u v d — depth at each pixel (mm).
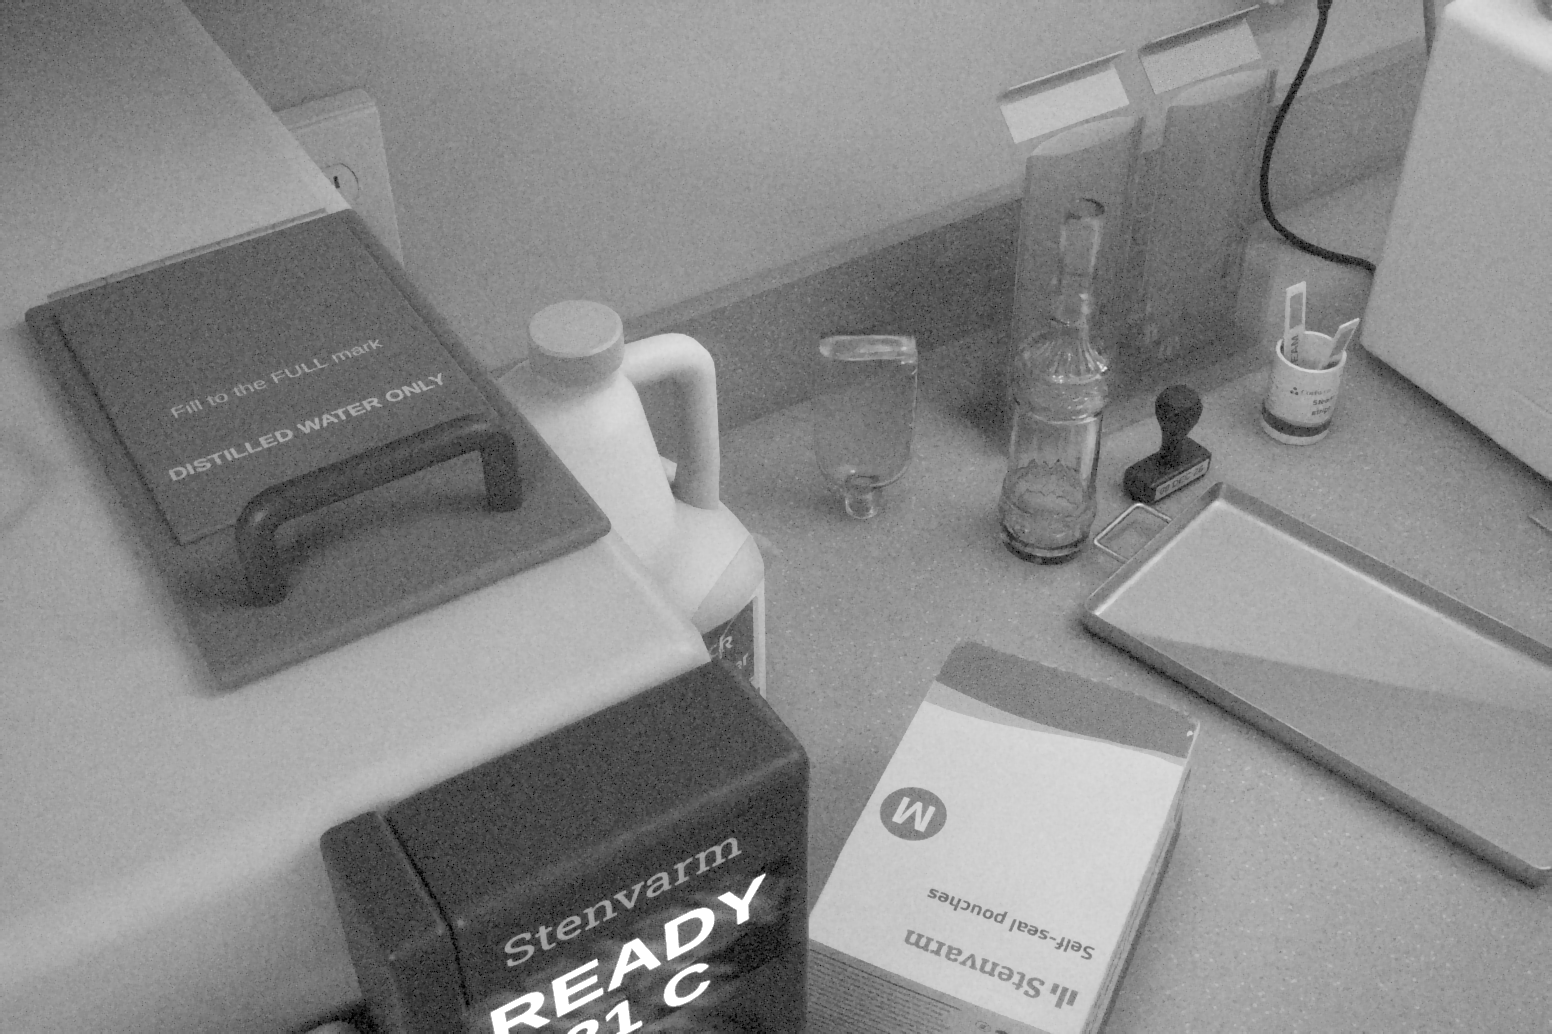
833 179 1148
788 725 1012
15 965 414
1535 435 1138
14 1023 421
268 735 458
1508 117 1067
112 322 570
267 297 580
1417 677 1033
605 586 496
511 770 449
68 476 531
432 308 579
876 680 1036
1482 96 1078
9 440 544
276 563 475
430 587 486
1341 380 1236
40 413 553
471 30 950
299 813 441
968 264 1232
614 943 451
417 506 510
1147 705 895
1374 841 950
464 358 559
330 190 648
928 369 1247
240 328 568
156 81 702
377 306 576
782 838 466
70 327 569
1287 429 1178
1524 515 1135
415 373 550
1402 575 1075
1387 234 1185
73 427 548
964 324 1265
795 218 1150
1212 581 1092
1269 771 985
